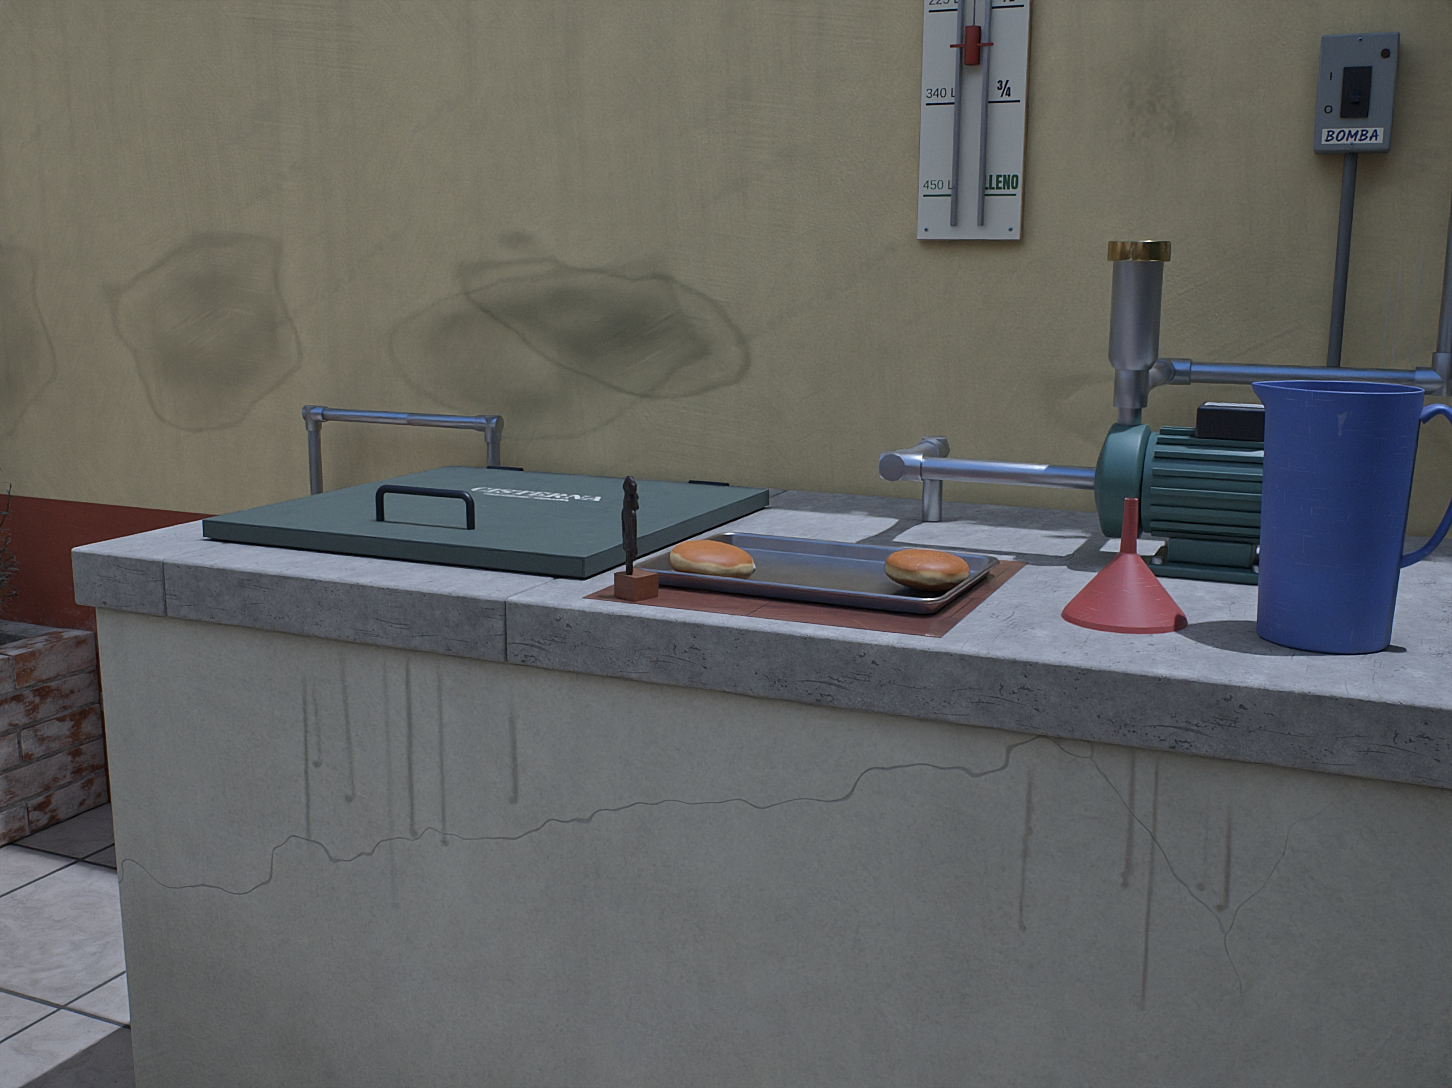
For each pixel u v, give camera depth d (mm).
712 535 1706
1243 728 1196
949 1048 1373
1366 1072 1220
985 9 1941
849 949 1398
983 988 1348
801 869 1403
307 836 1653
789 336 2167
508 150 2301
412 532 1674
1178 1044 1282
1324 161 1835
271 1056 1739
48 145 2688
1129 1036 1299
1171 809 1248
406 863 1601
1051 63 1947
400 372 2459
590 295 2288
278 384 2568
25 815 2742
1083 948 1302
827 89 2077
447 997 1611
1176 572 1583
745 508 1942
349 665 1584
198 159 2553
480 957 1582
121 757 1752
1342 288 1819
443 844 1575
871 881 1375
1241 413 1558
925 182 2028
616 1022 1524
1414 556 1277
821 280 2131
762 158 2135
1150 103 1906
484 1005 1592
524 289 2334
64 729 2806
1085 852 1285
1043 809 1294
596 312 2289
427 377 2439
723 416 2233
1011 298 2025
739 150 2147
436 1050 1632
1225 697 1198
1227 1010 1259
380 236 2427
